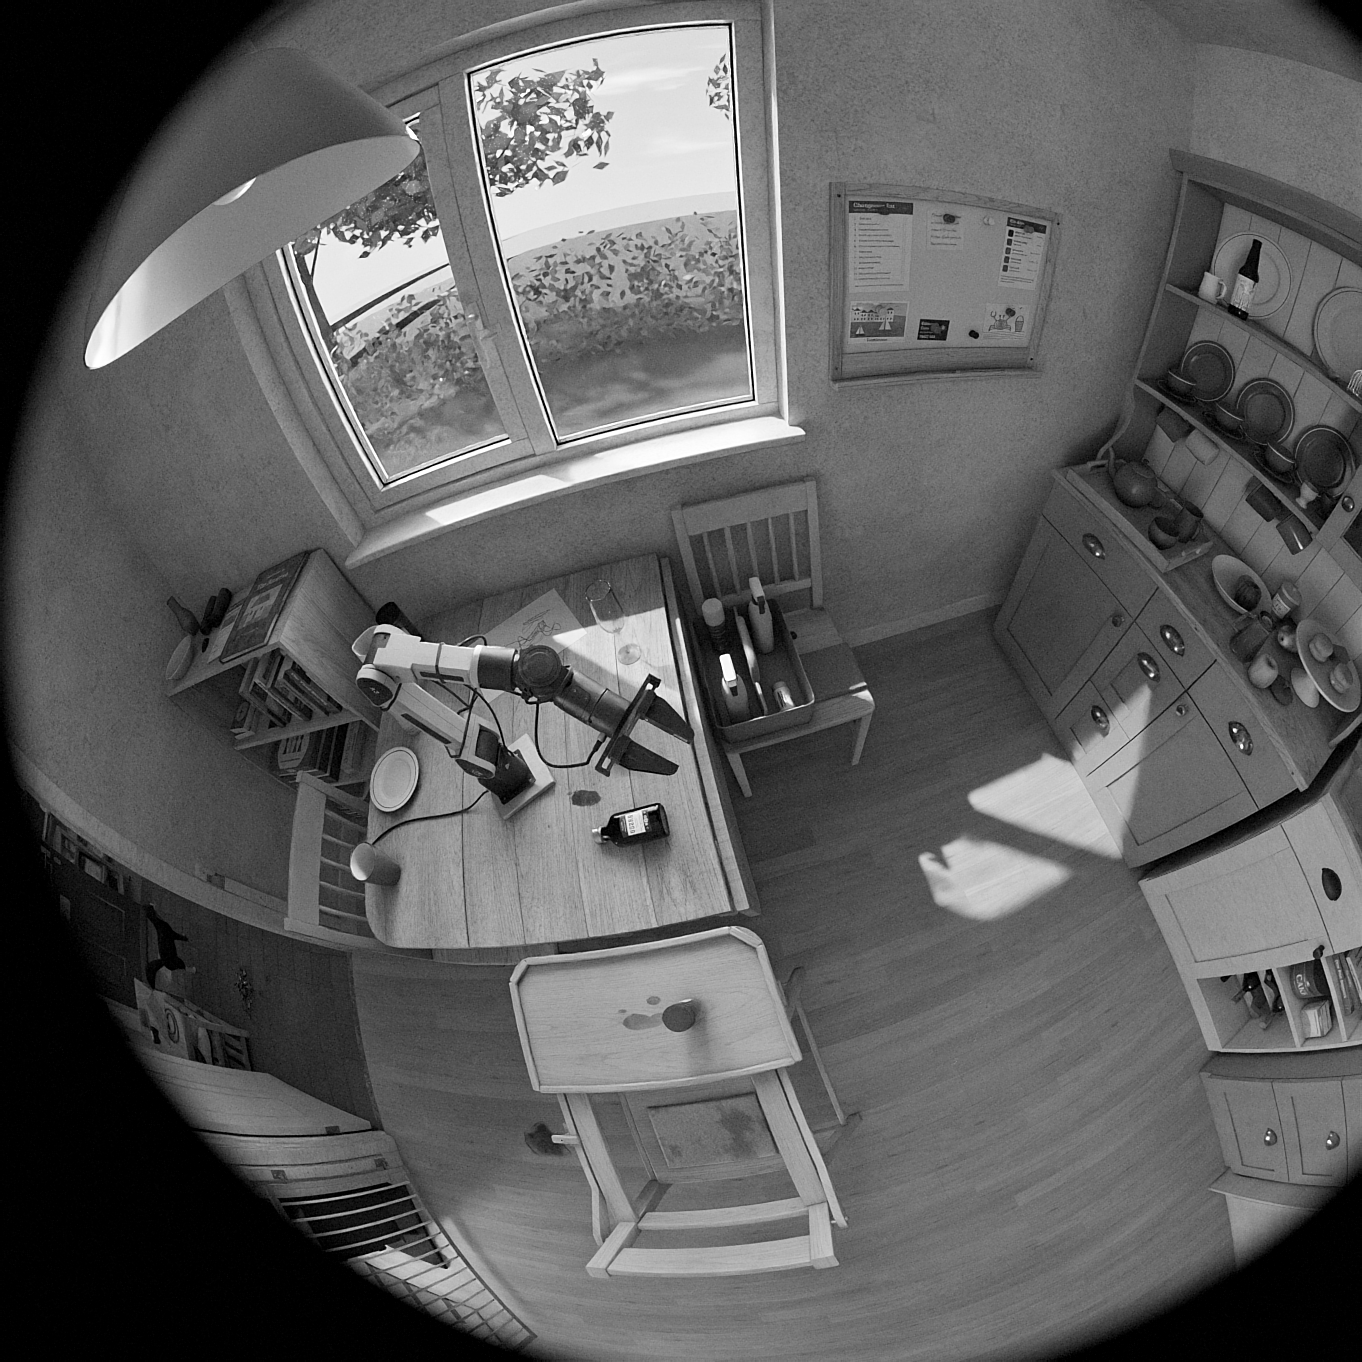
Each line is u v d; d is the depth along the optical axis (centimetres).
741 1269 16.8
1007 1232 41.7
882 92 54.6
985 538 168.4
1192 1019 81.9
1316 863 53.2
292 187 14.0
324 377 65.3
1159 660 104.9
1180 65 37.8
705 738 93.2
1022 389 121.0
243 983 59.9
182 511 51.3
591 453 107.3
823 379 104.1
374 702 49.5
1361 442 54.4
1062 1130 67.8
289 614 68.2
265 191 11.5
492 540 106.1
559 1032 51.4
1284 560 87.8
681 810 79.6
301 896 48.7
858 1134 78.1
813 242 78.5
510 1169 55.3
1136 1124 60.6
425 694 60.1
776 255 82.4
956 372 107.1
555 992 56.2
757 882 134.0
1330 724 66.1
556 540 113.5
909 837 142.2
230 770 73.5
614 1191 31.5
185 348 30.3
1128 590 112.1
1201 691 91.3
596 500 109.3
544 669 55.1
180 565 58.2
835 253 79.9
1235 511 101.8
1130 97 51.3
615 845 74.8
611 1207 28.7
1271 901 64.8
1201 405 98.3
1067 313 103.7
